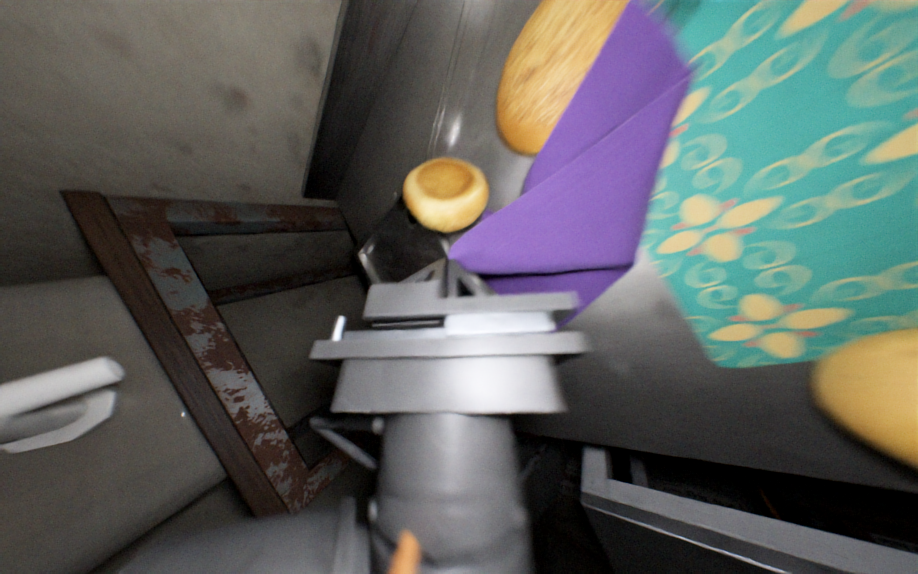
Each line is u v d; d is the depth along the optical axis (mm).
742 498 642
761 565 141
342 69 170
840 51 71
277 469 201
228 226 242
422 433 61
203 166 200
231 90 159
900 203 74
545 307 71
